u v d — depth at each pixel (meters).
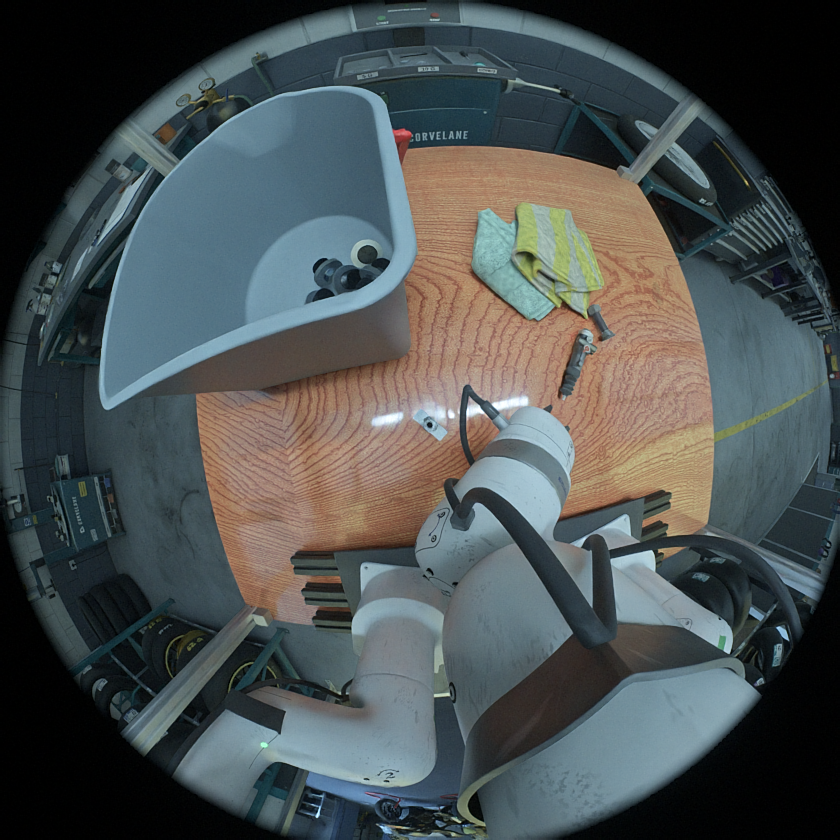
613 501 0.375
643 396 0.366
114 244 0.353
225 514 0.396
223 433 0.390
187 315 0.243
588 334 0.342
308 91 0.106
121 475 1.268
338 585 0.385
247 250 0.329
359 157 0.214
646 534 0.346
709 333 1.092
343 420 0.382
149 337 0.184
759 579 0.465
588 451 0.373
